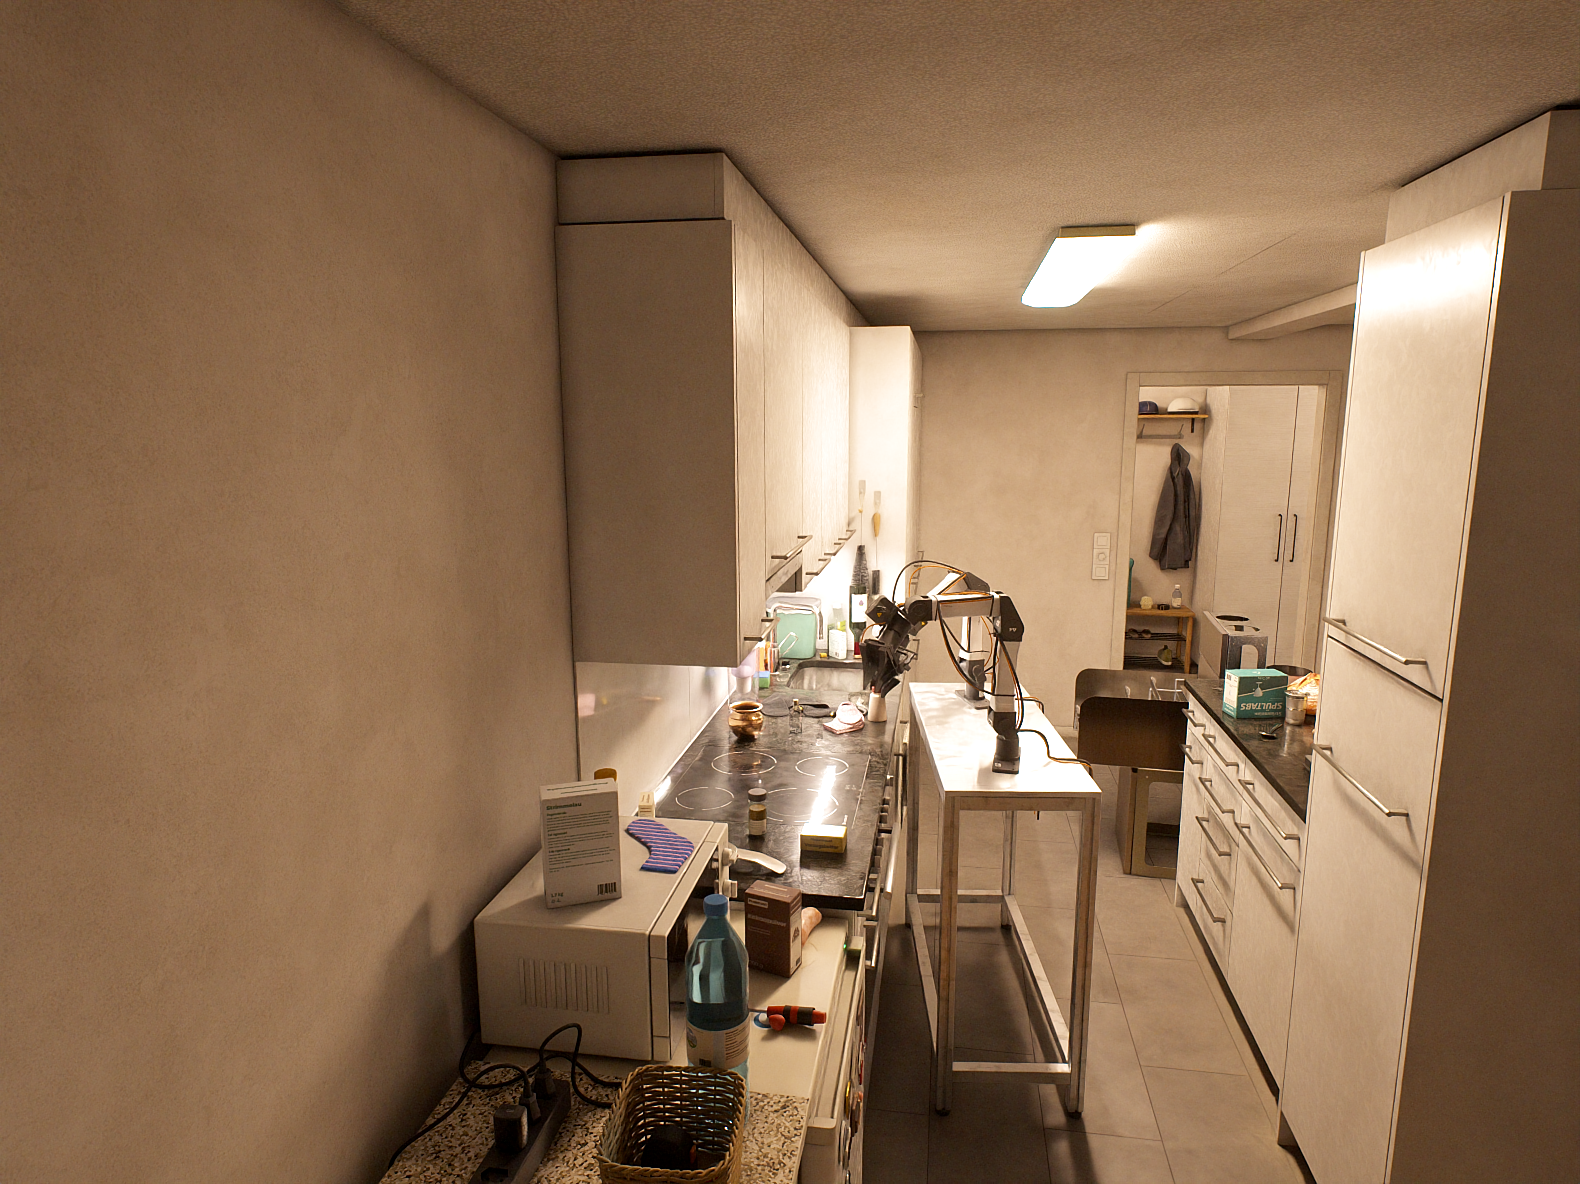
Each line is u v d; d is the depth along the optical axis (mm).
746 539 1947
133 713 897
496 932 1497
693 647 1909
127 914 897
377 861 1293
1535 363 1580
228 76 994
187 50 940
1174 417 6795
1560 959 1739
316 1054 1176
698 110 1547
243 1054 1052
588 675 2023
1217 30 1233
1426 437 1796
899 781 3907
